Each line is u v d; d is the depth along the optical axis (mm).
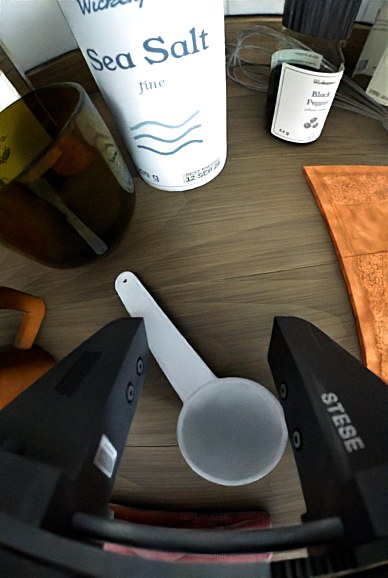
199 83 76
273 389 111
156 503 100
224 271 129
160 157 114
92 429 50
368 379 60
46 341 131
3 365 91
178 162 119
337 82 92
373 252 118
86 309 133
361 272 116
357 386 58
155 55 59
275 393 110
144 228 142
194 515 91
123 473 106
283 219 133
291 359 75
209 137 109
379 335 106
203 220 138
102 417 55
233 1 120
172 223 140
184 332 123
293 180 140
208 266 131
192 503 98
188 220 140
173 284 130
